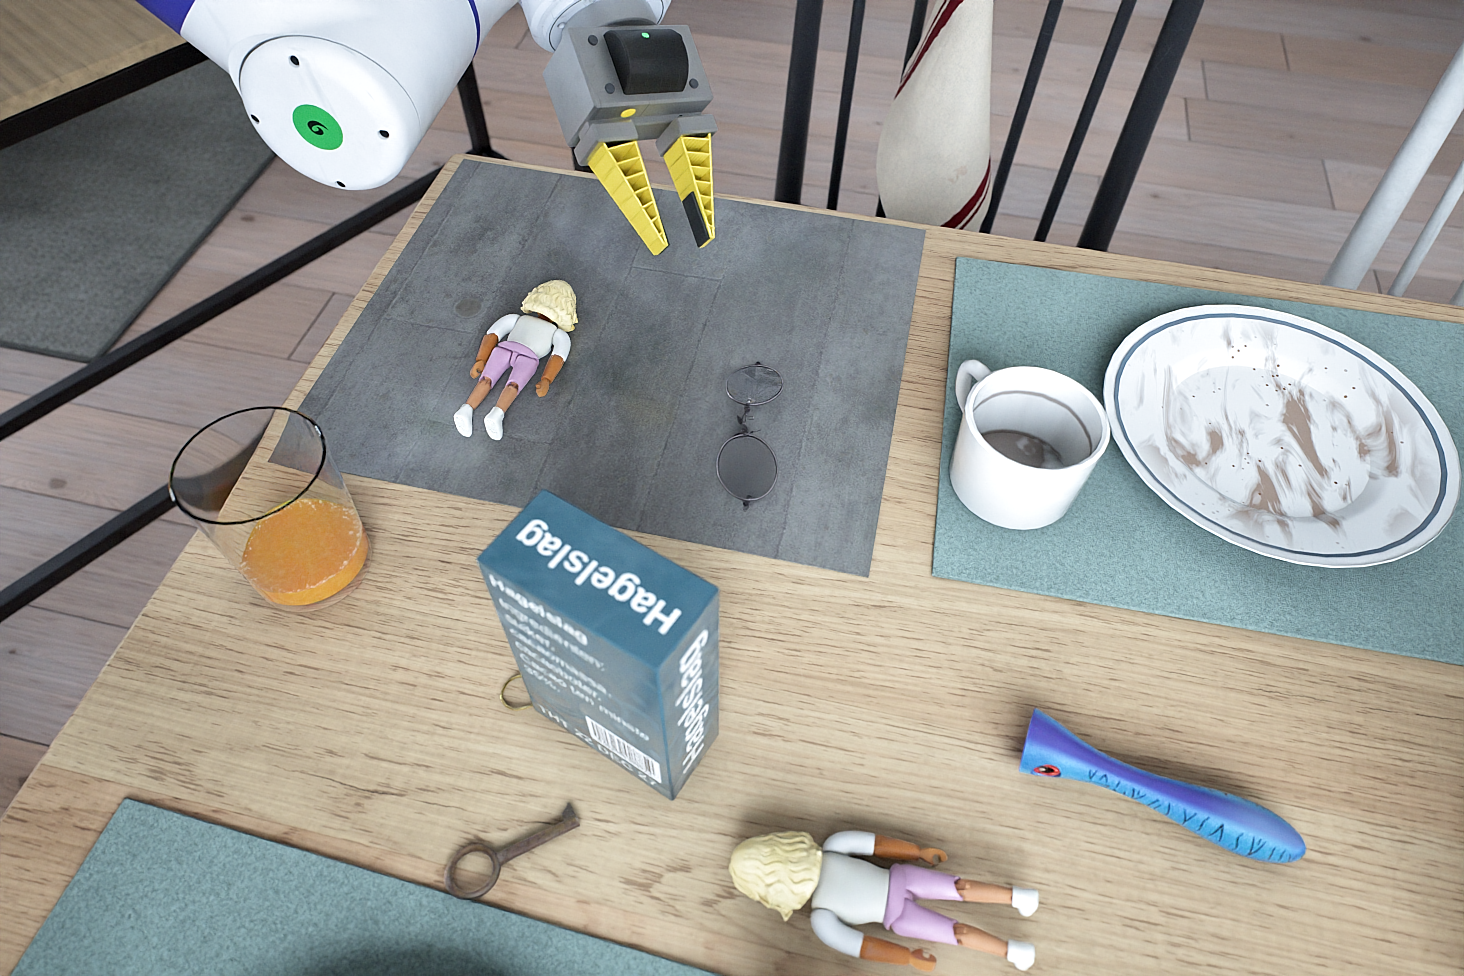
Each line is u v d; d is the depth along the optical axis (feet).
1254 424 1.969
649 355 2.091
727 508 1.849
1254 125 6.949
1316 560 1.721
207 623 1.690
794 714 1.603
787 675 1.645
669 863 1.457
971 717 1.604
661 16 1.998
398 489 1.871
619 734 1.408
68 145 6.588
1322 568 1.777
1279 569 1.775
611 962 1.365
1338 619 1.713
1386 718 1.612
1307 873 1.460
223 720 1.584
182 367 5.386
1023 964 1.327
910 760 1.558
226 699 1.606
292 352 5.474
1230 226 6.254
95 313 5.608
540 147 6.677
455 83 2.044
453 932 1.386
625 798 1.515
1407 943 1.402
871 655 1.670
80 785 1.516
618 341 2.116
